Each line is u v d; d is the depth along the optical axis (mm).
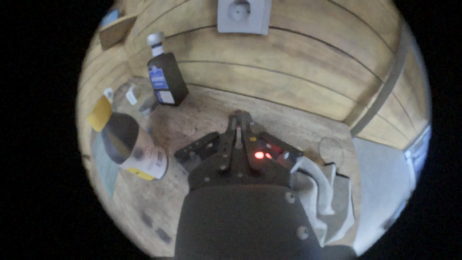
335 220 50
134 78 347
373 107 135
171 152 126
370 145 200
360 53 105
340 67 149
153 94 230
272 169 70
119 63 215
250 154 78
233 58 211
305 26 124
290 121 204
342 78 162
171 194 79
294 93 231
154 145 88
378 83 115
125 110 159
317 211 71
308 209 61
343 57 132
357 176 106
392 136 155
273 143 102
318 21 107
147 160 66
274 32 151
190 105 210
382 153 162
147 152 69
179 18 141
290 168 78
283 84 224
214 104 219
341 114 221
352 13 60
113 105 155
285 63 189
